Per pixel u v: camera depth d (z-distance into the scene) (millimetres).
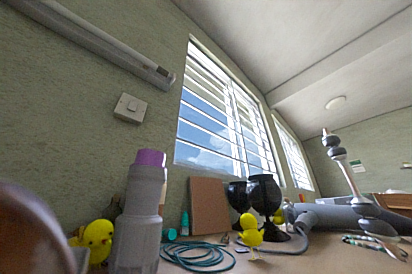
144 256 111
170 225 336
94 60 364
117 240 113
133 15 586
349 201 603
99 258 116
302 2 987
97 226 120
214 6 1078
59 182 219
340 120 2622
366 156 2374
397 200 837
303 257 162
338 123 2735
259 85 1904
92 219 233
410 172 1904
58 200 207
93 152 282
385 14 1021
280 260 162
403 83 1665
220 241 262
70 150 252
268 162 1314
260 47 1402
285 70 1646
